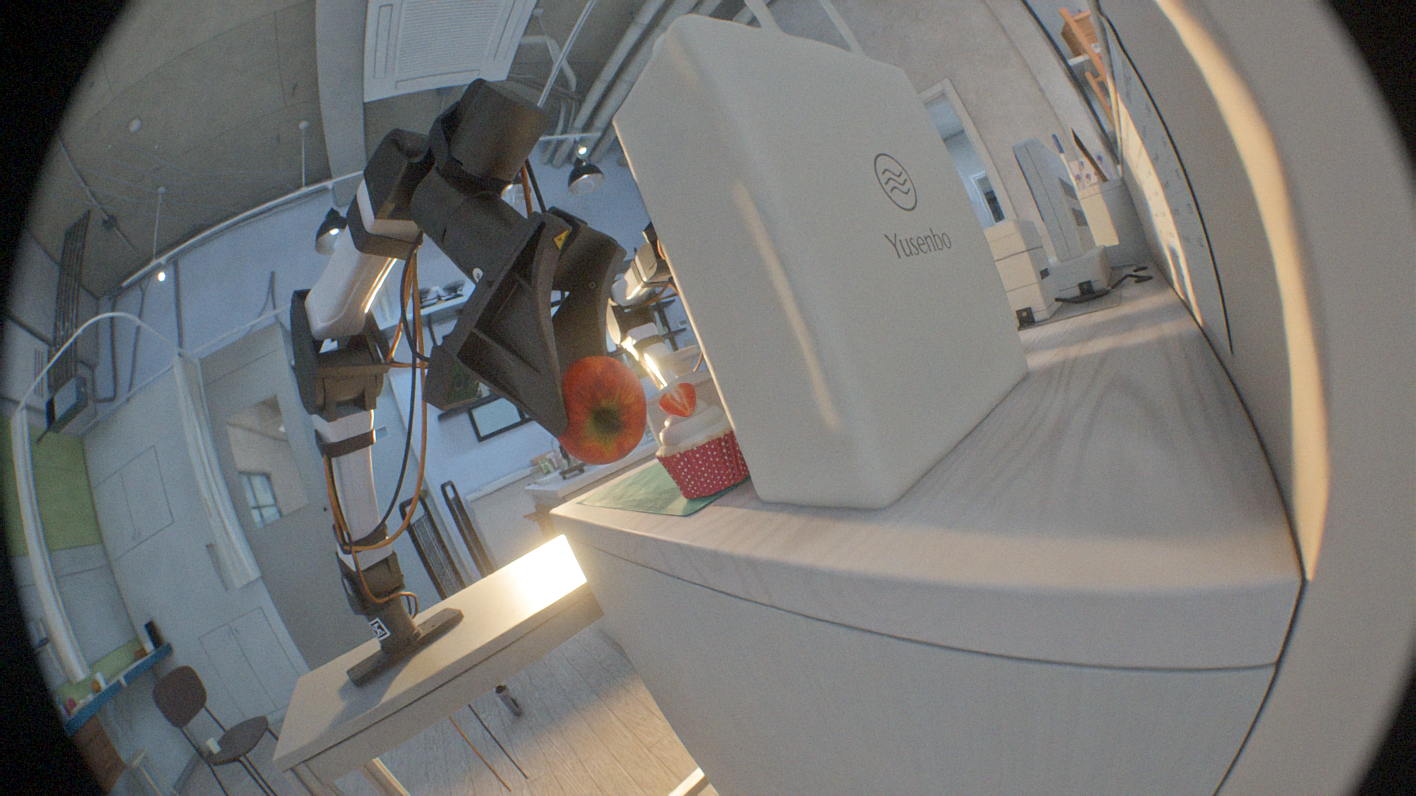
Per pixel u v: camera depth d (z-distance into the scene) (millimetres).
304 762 233
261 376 1949
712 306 233
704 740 426
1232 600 52
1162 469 107
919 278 221
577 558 488
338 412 374
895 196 221
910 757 163
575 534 445
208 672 1267
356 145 2080
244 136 1388
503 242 236
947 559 132
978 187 4524
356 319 360
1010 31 1458
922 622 133
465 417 3146
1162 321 248
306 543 2045
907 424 201
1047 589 96
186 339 1674
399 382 2859
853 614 159
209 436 1634
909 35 1878
